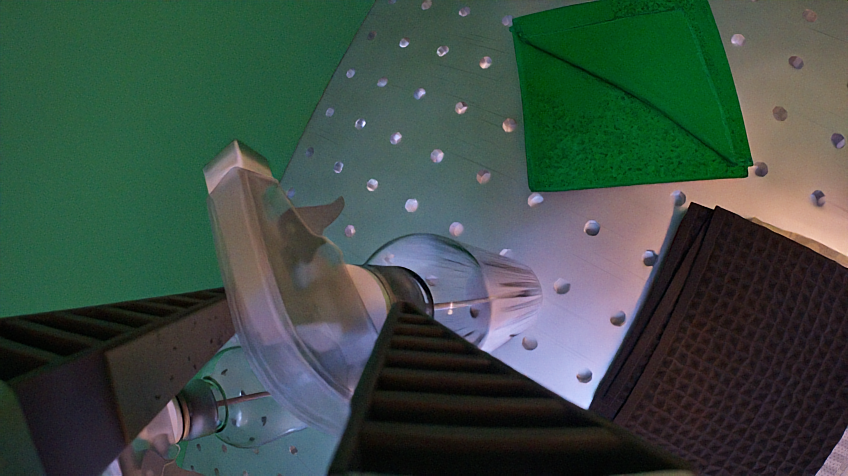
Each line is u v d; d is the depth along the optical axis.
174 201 0.314
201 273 0.376
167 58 0.248
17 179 0.191
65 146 0.212
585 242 0.273
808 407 0.170
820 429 0.163
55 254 0.234
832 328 0.170
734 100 0.222
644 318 0.239
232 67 0.300
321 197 0.386
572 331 0.270
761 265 0.195
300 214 0.112
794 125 0.210
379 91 0.370
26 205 0.202
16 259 0.207
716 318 0.206
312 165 0.397
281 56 0.336
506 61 0.315
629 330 0.252
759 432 0.182
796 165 0.208
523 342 0.290
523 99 0.294
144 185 0.281
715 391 0.199
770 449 0.177
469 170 0.319
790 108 0.211
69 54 0.187
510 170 0.304
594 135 0.267
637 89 0.249
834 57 0.196
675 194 0.257
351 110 0.383
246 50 0.303
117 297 0.298
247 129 0.347
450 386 0.056
